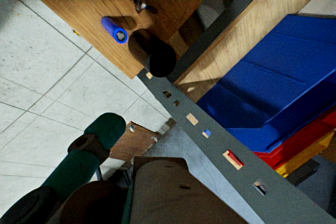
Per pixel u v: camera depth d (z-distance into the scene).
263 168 0.180
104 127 0.129
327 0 0.333
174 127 1.851
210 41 0.308
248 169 0.185
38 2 0.863
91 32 0.272
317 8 0.335
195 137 0.233
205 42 0.314
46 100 1.108
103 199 0.052
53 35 0.945
